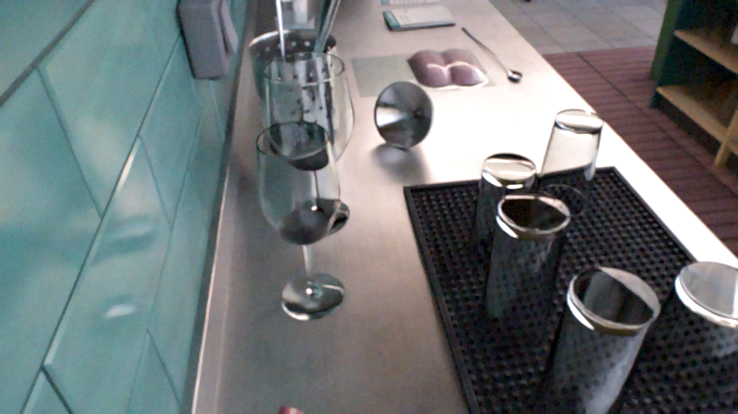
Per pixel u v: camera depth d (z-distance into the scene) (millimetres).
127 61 384
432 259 633
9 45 234
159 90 458
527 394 487
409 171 789
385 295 599
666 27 2854
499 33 1203
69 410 259
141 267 369
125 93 374
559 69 3166
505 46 1144
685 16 2478
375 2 1403
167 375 407
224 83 799
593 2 4069
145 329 365
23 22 248
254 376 522
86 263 290
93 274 294
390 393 503
